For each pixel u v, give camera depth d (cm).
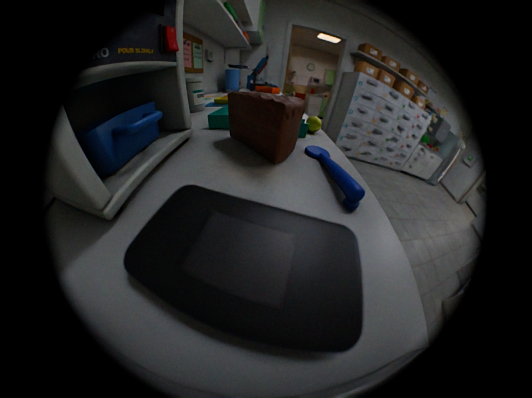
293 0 76.0
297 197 11.3
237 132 17.0
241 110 14.1
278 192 11.5
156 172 12.1
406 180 213.7
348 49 124.4
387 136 179.1
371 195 12.6
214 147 16.5
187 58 44.9
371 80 121.9
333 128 211.7
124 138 8.8
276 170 13.8
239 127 16.1
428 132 181.5
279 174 13.2
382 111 150.8
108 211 6.4
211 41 58.7
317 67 366.7
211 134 19.8
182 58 10.1
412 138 167.5
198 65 56.5
